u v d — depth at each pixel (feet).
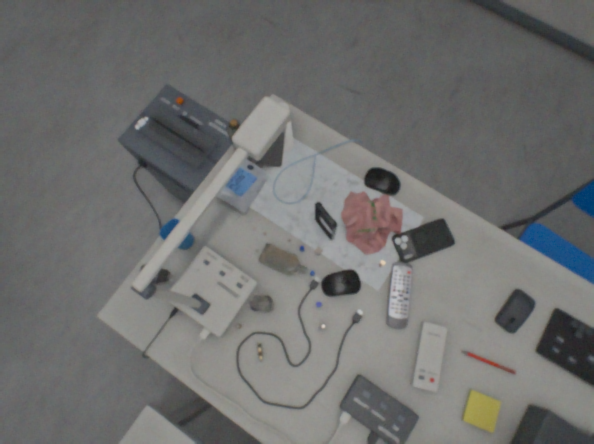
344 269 3.661
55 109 6.976
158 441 3.299
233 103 6.963
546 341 3.421
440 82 7.025
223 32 7.362
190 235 3.538
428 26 7.342
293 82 7.061
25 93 7.070
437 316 3.539
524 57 7.141
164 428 3.324
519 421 3.305
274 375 3.425
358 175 3.905
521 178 6.527
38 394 5.737
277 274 3.656
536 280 3.612
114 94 7.042
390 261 3.672
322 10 7.467
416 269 3.653
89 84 7.103
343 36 7.306
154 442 3.297
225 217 3.807
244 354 3.474
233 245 3.734
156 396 5.711
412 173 6.574
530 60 7.123
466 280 3.620
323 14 7.442
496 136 6.734
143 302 3.603
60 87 7.094
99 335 5.947
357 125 6.820
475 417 3.287
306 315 3.555
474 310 3.549
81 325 5.988
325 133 4.030
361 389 3.283
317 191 3.862
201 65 7.178
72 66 7.208
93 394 5.728
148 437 3.308
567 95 6.926
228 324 3.439
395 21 7.381
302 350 3.477
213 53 7.243
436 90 6.983
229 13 7.475
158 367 5.816
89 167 6.674
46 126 6.890
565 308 3.543
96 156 6.726
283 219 3.791
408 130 6.783
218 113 6.915
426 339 3.410
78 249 6.301
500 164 6.597
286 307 3.576
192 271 3.554
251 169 3.802
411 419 3.218
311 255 3.699
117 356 5.864
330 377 3.403
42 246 6.321
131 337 3.523
